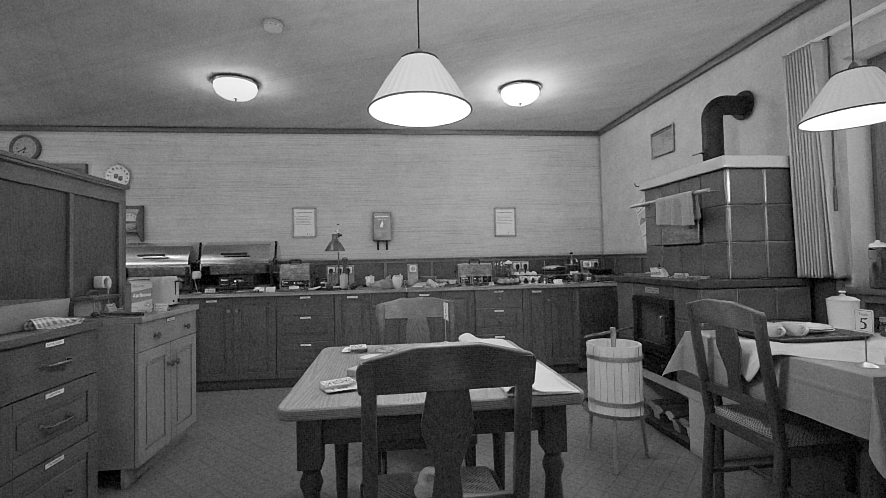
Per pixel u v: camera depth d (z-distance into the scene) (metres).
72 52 2.874
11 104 3.760
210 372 3.824
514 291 4.130
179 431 2.639
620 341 2.539
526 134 4.863
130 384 2.221
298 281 4.112
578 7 2.483
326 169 4.650
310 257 4.605
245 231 4.542
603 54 3.069
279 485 2.211
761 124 2.807
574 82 3.552
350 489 2.157
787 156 2.485
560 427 1.199
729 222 2.458
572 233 4.921
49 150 4.364
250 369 3.857
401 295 4.015
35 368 1.560
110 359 2.214
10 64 3.023
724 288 2.401
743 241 2.464
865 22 2.184
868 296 2.173
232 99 3.424
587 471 2.285
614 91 3.766
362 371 0.903
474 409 1.132
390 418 1.170
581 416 3.071
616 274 4.411
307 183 4.624
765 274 2.466
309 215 4.608
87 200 2.541
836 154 2.280
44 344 1.602
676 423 2.678
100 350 2.211
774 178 2.493
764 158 2.469
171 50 2.876
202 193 4.508
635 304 2.982
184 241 4.475
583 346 4.238
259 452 2.601
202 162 4.517
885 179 2.213
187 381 2.760
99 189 2.623
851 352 1.545
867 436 1.259
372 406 0.915
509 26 2.670
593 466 2.338
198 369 3.815
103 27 2.582
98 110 3.950
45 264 2.225
